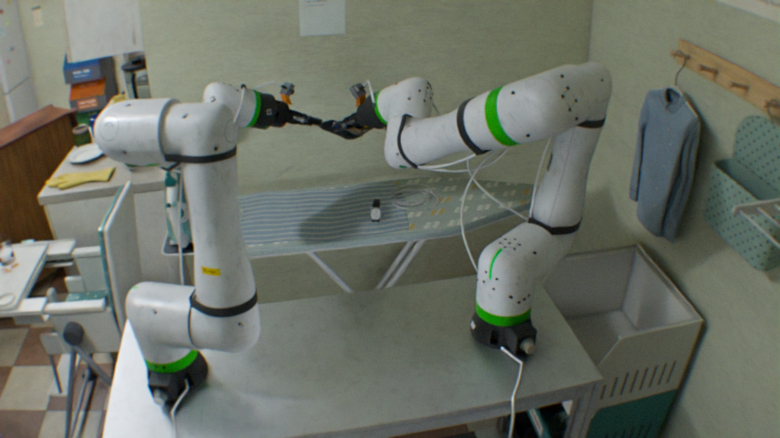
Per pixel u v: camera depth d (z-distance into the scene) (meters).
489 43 1.950
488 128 1.148
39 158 2.715
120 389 1.237
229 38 1.786
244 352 1.367
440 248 2.339
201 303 1.110
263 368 1.321
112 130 0.987
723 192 1.239
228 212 1.056
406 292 1.571
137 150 0.997
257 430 1.157
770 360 1.202
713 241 1.430
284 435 1.148
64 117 2.801
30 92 4.763
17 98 4.479
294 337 1.417
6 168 2.523
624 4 1.722
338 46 1.868
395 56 1.919
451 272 2.409
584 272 1.798
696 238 1.509
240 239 1.101
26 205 2.690
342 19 1.824
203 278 1.084
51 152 2.781
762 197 1.194
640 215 1.696
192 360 1.244
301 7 1.780
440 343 1.394
